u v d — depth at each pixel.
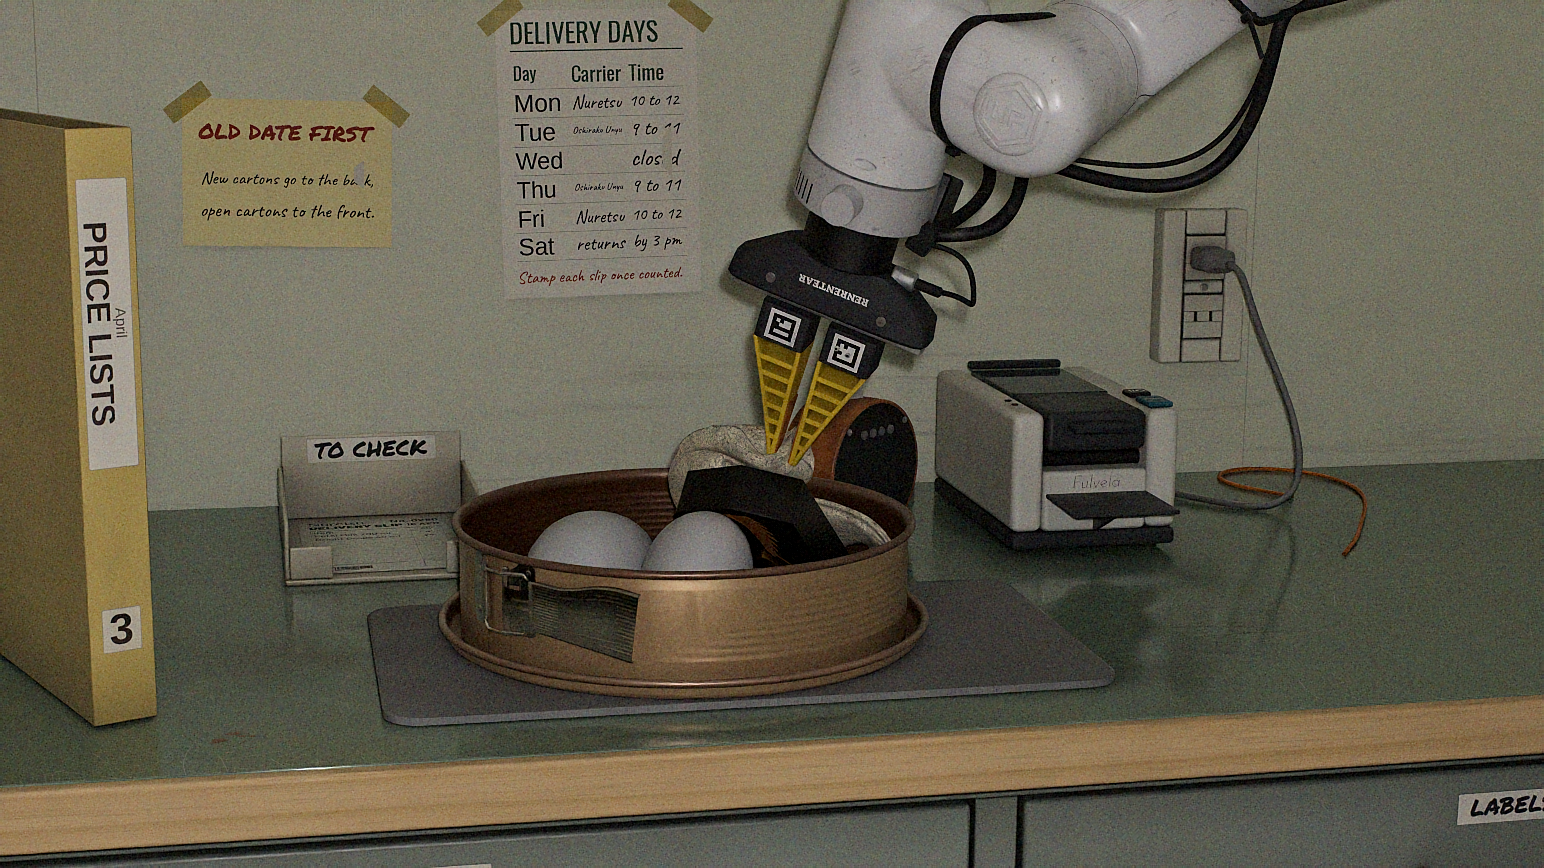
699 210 1.715
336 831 1.118
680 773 1.150
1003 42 1.137
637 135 1.696
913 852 1.220
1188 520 1.662
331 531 1.586
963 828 1.223
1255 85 1.196
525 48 1.667
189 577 1.477
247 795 1.105
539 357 1.714
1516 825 1.295
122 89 1.615
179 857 1.138
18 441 1.227
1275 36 1.176
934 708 1.223
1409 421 1.875
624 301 1.720
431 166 1.670
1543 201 1.863
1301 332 1.840
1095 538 1.560
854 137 1.192
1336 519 1.669
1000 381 1.695
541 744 1.159
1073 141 1.133
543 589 1.226
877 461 1.592
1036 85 1.126
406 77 1.654
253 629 1.360
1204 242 1.782
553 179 1.689
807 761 1.163
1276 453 1.856
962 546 1.579
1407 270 1.849
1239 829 1.258
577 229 1.700
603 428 1.735
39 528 1.213
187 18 1.615
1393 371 1.864
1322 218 1.825
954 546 1.578
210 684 1.252
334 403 1.689
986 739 1.181
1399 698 1.246
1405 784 1.275
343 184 1.658
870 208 1.206
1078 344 1.802
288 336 1.672
